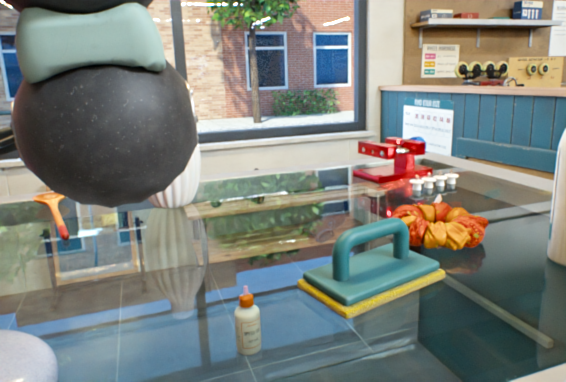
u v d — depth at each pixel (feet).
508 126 6.309
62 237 1.635
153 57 0.513
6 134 0.712
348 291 1.081
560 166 1.261
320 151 9.299
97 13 0.468
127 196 0.555
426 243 1.420
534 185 2.201
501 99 6.377
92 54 0.483
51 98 0.483
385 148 2.304
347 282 1.128
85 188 0.525
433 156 3.051
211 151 8.517
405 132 8.741
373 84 9.398
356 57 9.370
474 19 9.086
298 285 1.203
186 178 1.951
